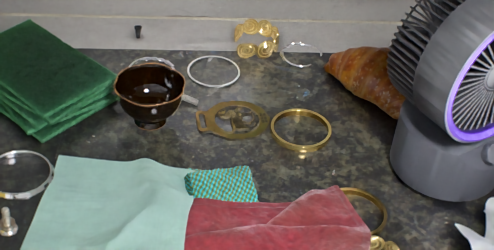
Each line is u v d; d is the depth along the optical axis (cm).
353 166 96.4
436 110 83.2
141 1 116.5
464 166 88.7
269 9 118.6
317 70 110.7
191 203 85.5
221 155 96.4
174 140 97.9
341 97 106.5
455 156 88.0
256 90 106.4
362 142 99.9
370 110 104.8
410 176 92.6
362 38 117.7
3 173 91.7
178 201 84.8
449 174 89.6
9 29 107.2
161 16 118.2
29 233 84.9
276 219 86.8
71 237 84.7
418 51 83.4
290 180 93.9
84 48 111.1
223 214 87.8
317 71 110.6
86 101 98.2
